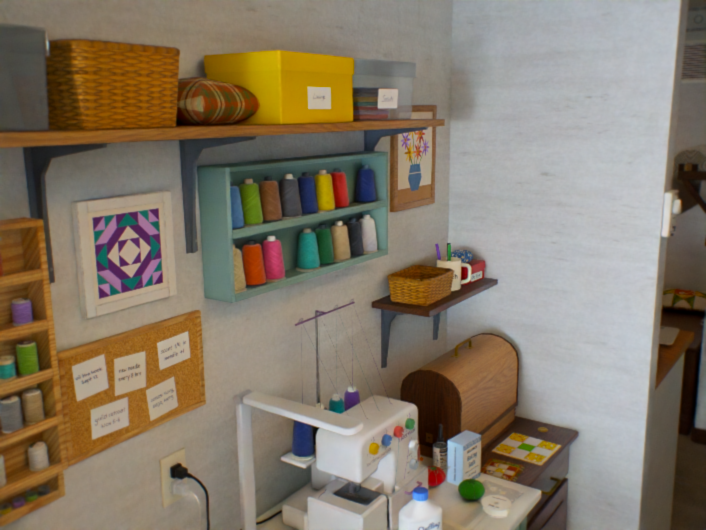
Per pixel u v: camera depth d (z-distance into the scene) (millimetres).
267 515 1864
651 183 2170
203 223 1586
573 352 2402
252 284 1666
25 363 1245
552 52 2264
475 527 1801
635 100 2154
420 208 2396
